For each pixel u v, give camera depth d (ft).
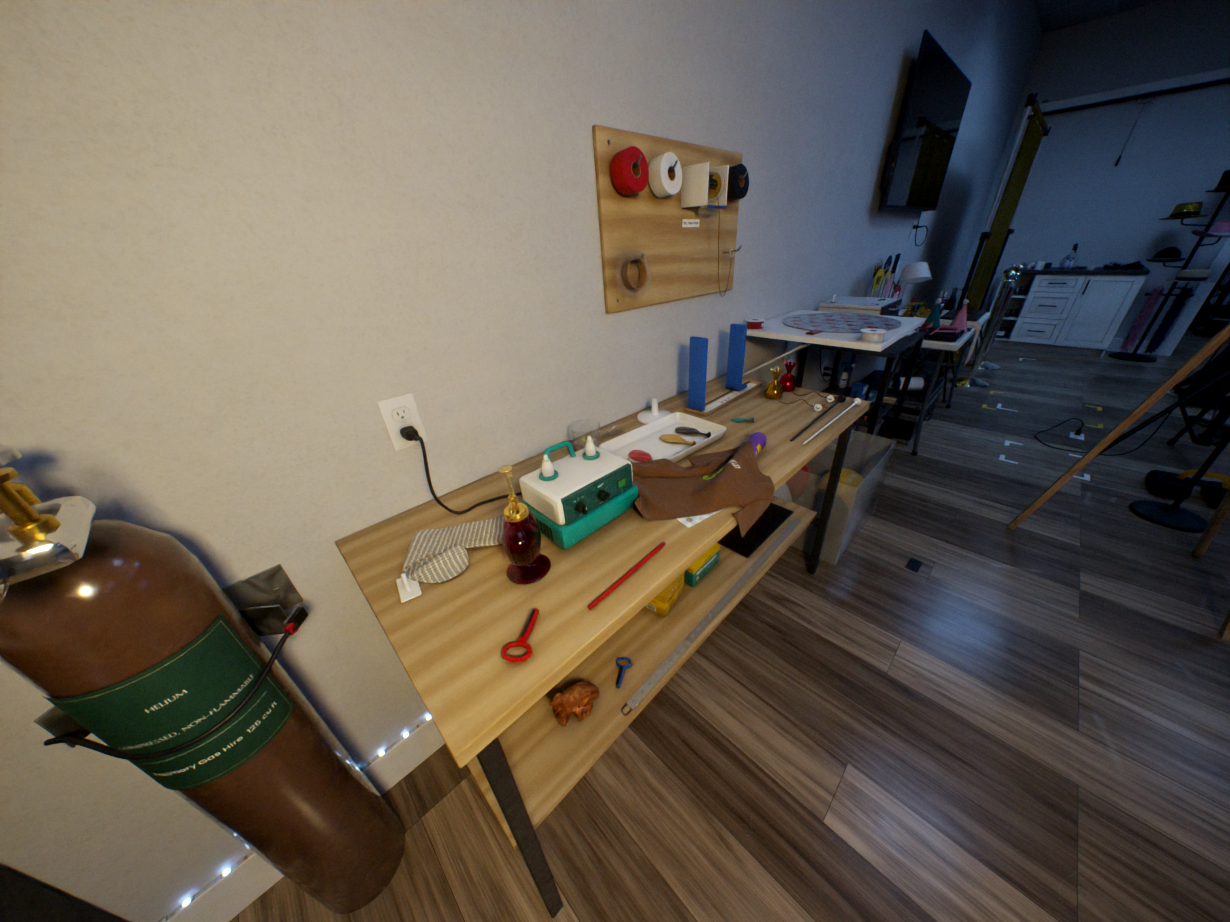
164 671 1.718
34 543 1.187
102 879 2.388
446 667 1.832
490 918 2.920
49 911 2.142
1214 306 15.448
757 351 6.119
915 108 6.821
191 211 1.836
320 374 2.360
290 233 2.086
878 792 3.468
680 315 4.542
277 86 1.902
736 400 4.673
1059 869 3.018
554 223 3.107
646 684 3.393
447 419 2.989
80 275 1.684
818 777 3.580
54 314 1.669
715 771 3.654
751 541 4.870
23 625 1.437
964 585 5.416
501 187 2.749
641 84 3.269
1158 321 13.694
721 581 4.373
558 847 3.244
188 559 1.840
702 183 3.704
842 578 5.618
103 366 1.798
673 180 3.546
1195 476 6.101
